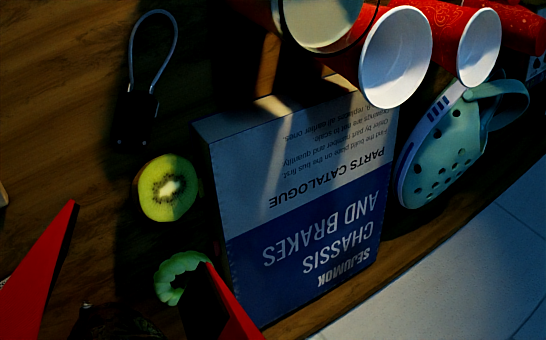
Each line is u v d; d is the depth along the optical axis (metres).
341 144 0.408
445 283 0.576
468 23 0.317
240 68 0.353
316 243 0.471
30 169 0.291
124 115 0.301
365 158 0.440
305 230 0.446
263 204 0.390
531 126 0.803
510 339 0.483
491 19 0.347
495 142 0.724
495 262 0.589
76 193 0.325
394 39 0.326
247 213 0.385
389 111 0.424
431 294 0.566
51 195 0.312
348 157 0.424
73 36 0.262
